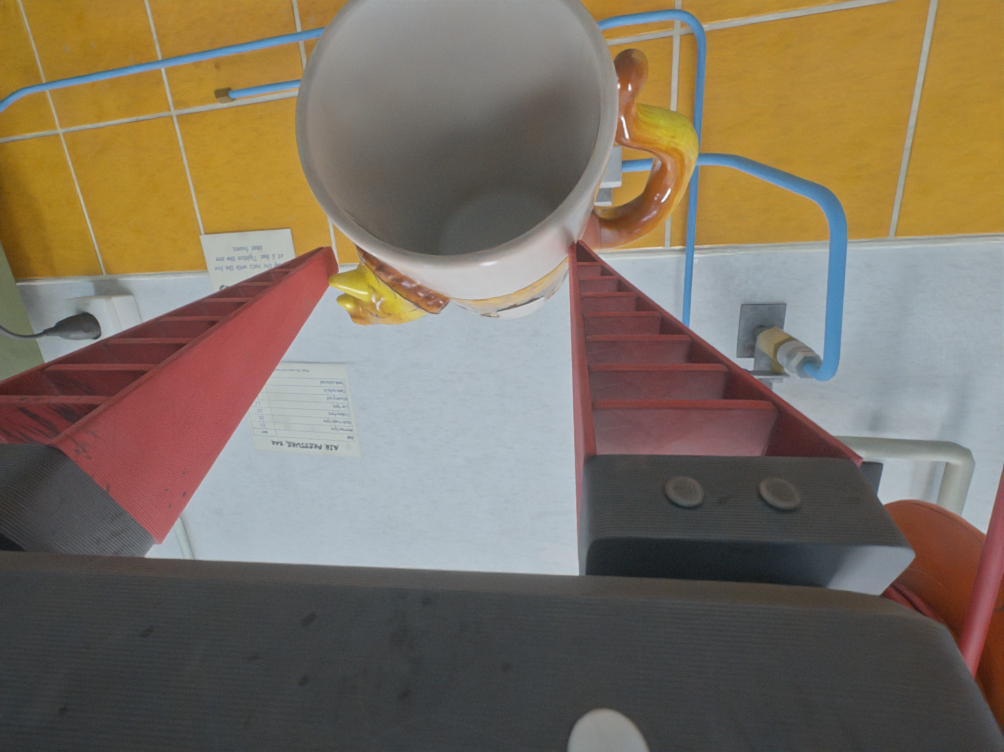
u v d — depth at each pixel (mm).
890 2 382
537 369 565
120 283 690
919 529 373
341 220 108
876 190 421
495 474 625
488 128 168
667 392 77
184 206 612
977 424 464
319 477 707
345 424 663
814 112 416
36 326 764
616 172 405
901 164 412
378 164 147
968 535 320
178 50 549
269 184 572
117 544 74
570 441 583
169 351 93
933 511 357
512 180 200
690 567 52
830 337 303
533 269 125
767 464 55
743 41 413
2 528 59
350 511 712
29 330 677
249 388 106
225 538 805
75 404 75
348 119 128
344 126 127
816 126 418
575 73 121
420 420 630
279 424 694
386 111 140
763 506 51
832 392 489
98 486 71
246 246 605
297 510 740
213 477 766
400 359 609
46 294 736
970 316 438
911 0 378
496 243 207
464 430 617
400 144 154
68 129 624
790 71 411
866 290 453
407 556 711
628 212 169
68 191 653
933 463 485
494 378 583
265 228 592
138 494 78
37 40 593
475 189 204
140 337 99
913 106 398
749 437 69
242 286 118
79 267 691
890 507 415
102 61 579
